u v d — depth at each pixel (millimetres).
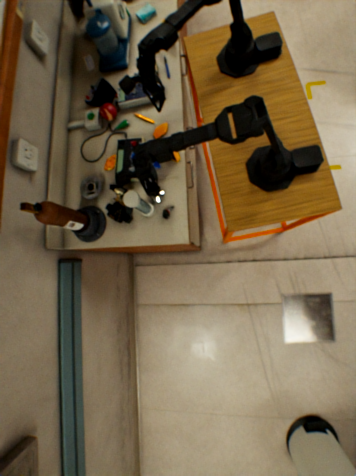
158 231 902
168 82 975
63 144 1007
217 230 1748
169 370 1692
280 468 1457
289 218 867
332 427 1422
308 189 864
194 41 1043
